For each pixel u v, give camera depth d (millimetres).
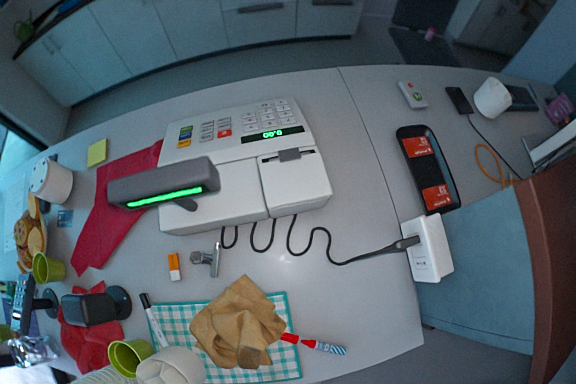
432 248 331
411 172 521
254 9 1228
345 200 521
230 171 441
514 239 191
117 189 271
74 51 1011
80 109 1537
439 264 326
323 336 431
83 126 1475
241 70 1580
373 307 448
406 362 986
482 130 591
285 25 1434
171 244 490
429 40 1101
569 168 161
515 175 543
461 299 298
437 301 371
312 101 603
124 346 377
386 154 557
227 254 486
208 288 462
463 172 543
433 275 322
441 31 1111
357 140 568
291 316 446
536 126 618
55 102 1327
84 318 284
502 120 611
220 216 414
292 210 463
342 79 630
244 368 376
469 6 1297
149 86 1563
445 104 615
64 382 771
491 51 1838
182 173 277
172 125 537
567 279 117
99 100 1552
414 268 383
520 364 829
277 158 439
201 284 465
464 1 1318
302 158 436
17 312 268
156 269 472
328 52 1645
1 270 423
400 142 545
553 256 128
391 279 466
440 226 345
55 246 475
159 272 470
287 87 618
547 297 121
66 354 371
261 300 446
